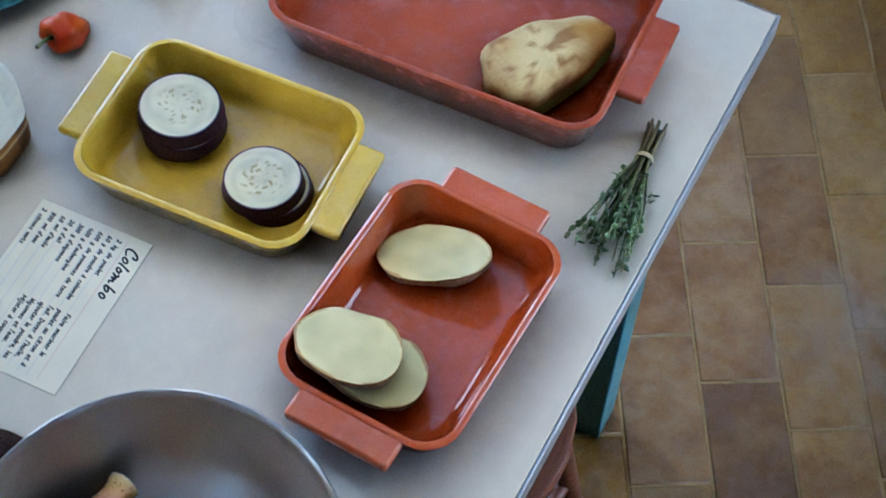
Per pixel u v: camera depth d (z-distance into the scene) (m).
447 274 1.251
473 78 1.388
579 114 1.369
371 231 1.268
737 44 1.419
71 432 1.126
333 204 1.276
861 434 2.078
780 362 2.131
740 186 2.276
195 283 1.287
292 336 1.213
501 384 1.243
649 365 2.127
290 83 1.336
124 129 1.348
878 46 2.410
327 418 1.179
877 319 2.167
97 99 1.327
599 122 1.373
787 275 2.201
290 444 1.112
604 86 1.382
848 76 2.380
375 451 1.166
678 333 2.153
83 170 1.289
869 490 2.038
